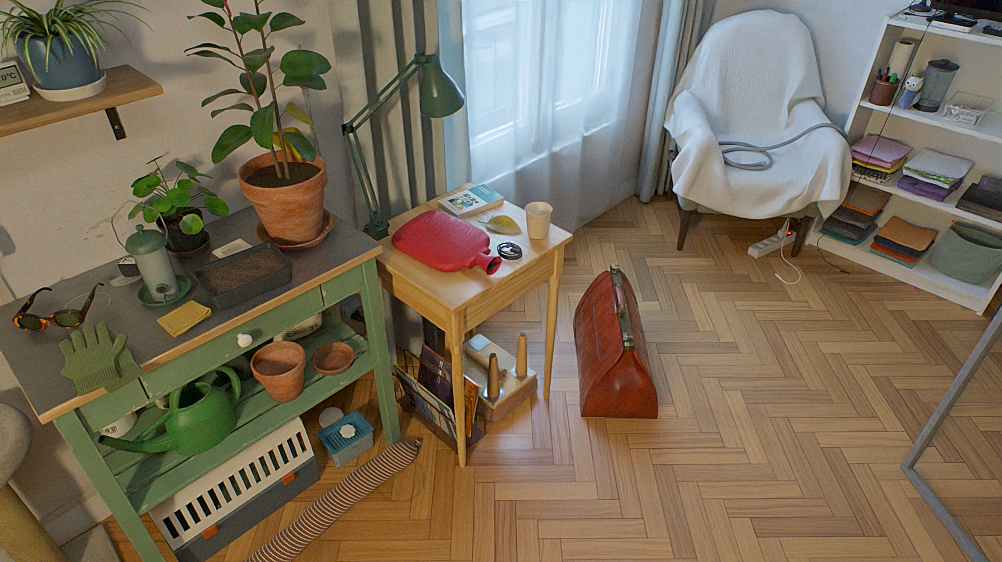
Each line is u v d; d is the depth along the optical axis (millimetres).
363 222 1962
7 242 1419
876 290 2791
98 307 1441
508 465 2060
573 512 1927
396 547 1835
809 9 2901
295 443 1862
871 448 2120
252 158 1607
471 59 2115
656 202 3379
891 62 2576
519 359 2192
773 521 1906
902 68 2566
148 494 1515
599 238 3106
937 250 2736
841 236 2971
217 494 1726
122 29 1400
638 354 2075
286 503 1947
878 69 2628
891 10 2681
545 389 2253
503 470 2045
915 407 2262
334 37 1631
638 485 2003
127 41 1417
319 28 1734
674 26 2806
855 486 2003
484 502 1953
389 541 1850
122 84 1334
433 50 1831
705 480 2018
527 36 2282
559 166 2774
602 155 3072
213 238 1664
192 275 1537
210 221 1749
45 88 1249
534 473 2036
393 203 2022
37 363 1300
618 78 2743
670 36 2835
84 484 1821
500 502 1953
